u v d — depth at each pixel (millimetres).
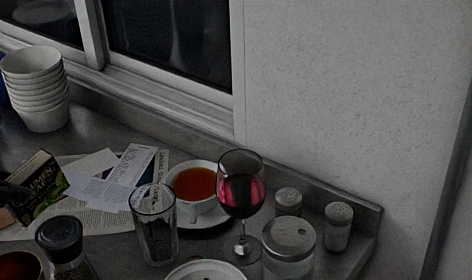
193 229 919
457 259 840
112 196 984
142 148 1094
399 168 817
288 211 860
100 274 848
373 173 851
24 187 746
